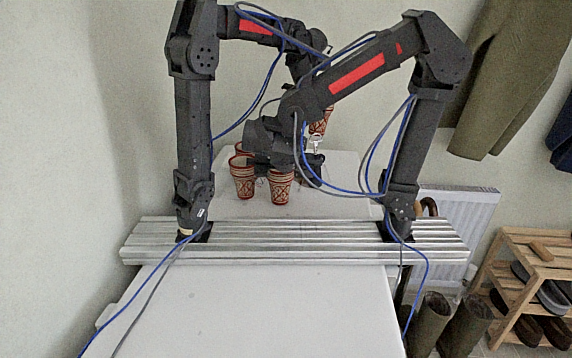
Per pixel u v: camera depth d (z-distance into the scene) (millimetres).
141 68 704
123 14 629
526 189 1218
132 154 688
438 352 1313
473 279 1513
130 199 690
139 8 683
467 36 953
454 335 1187
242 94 1123
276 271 624
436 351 1316
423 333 1150
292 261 632
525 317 1327
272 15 561
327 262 635
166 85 825
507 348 1330
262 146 542
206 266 634
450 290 1560
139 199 726
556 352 1316
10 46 403
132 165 690
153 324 520
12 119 411
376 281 603
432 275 1417
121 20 624
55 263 494
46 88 460
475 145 1000
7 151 407
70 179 515
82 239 550
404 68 1021
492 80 898
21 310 440
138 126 705
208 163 593
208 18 468
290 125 510
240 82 1100
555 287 1192
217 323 523
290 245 640
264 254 621
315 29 713
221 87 1117
